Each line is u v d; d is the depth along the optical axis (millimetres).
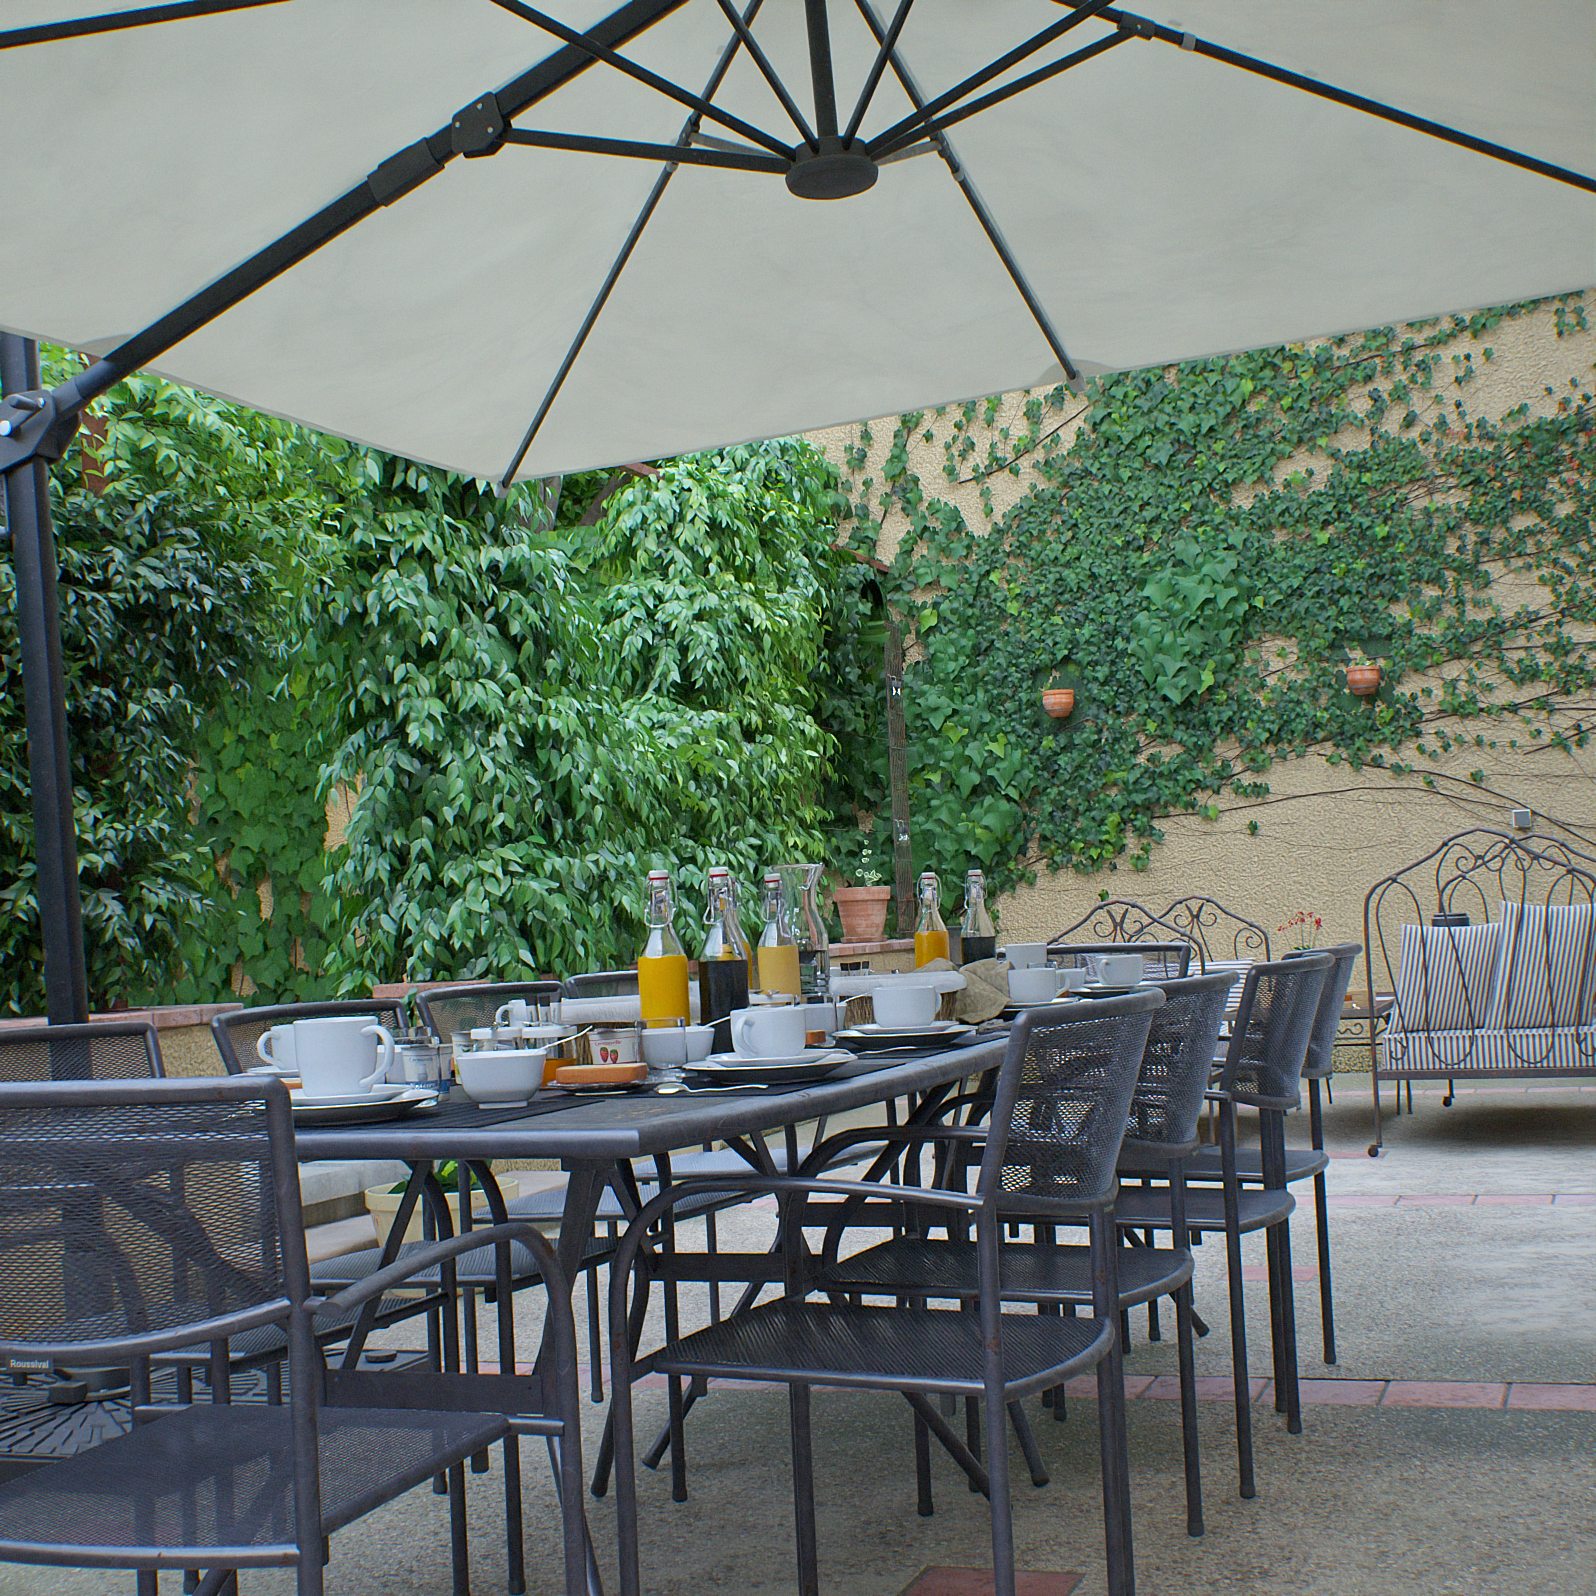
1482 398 11676
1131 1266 3296
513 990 4629
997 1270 2524
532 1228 2329
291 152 4200
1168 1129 3478
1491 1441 3940
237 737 15294
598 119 4563
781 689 10213
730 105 4690
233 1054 3556
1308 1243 6231
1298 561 11907
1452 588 11699
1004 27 4426
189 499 6695
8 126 3765
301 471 7401
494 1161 7601
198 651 6460
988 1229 2521
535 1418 2412
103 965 5841
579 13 4202
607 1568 3428
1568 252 5000
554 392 5662
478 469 5987
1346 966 4416
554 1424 2397
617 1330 2643
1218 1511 3579
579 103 4483
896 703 12365
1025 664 12355
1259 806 11985
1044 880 12359
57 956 4661
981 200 4951
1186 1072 3165
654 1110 2519
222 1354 2801
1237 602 11961
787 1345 2783
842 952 11015
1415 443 11746
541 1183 7306
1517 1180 7318
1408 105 4593
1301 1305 5311
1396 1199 7033
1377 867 11783
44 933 4677
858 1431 4248
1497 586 11626
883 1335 2839
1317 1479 3744
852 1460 4026
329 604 7461
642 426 5809
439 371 5270
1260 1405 4301
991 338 5394
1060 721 12347
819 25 4100
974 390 5624
